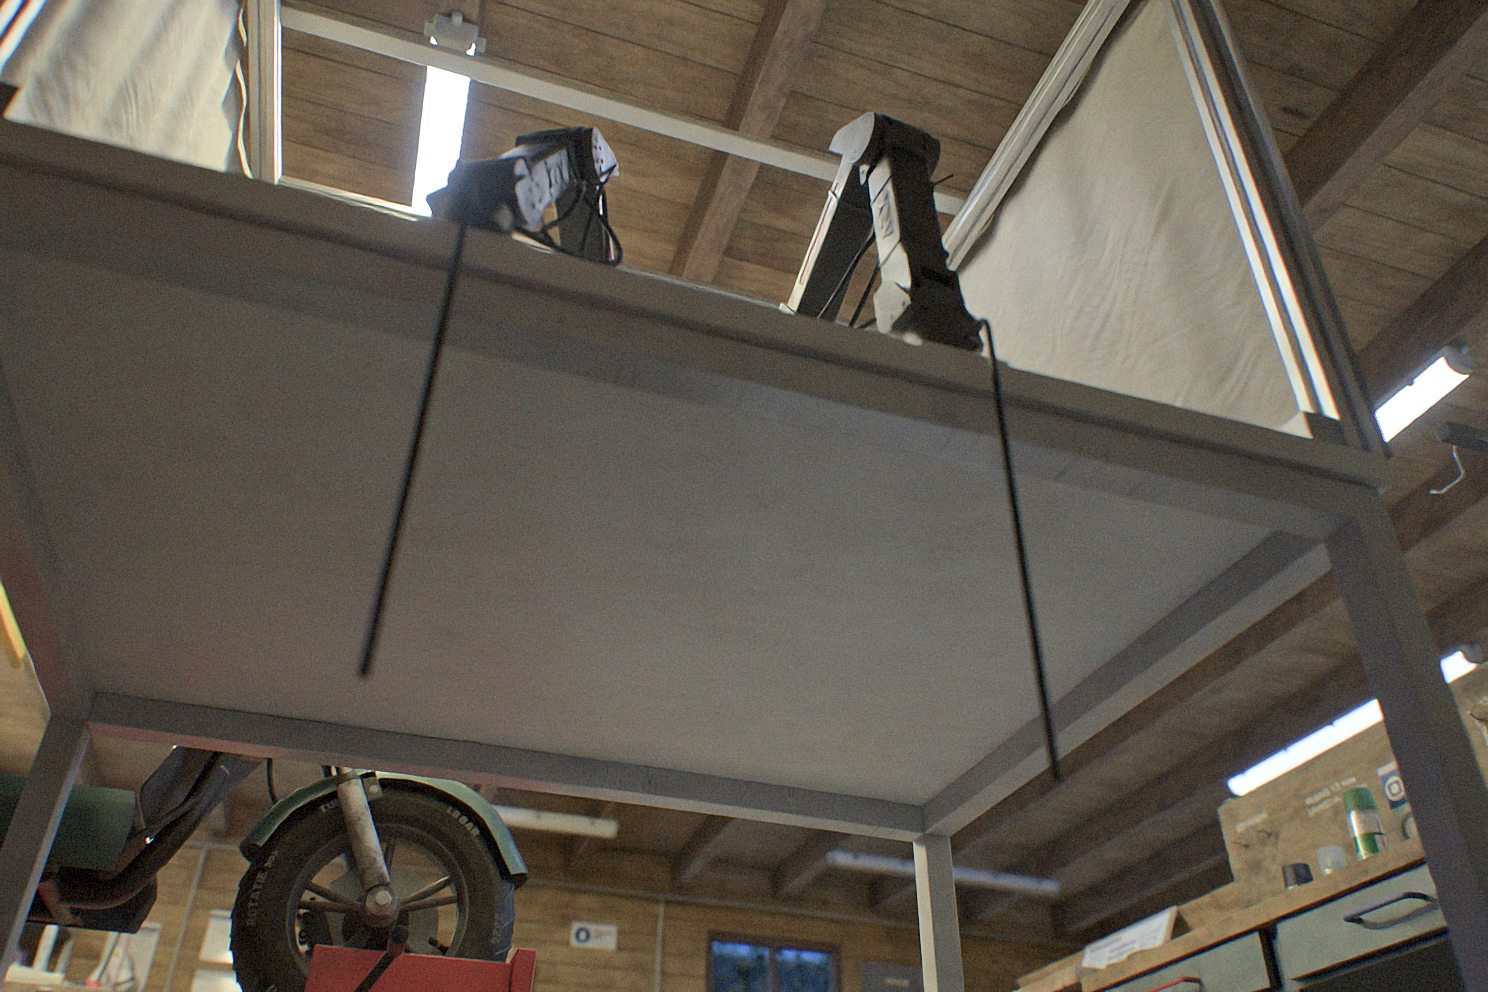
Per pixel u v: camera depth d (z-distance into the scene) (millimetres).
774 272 2862
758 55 2271
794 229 2749
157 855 1787
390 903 1778
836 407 927
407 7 2311
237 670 1423
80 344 948
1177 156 1558
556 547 1183
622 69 2412
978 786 1596
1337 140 2402
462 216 846
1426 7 2226
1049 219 1860
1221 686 4272
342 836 1865
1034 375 995
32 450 1067
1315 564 1102
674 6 2296
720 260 2607
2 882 1328
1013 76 2409
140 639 1362
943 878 1696
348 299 841
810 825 1711
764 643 1343
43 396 1003
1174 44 1626
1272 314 1217
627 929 6226
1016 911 7000
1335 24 2298
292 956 1747
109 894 1737
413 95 2476
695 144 2559
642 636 1335
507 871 1929
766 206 2695
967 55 2371
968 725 1513
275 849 1814
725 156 2409
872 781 1677
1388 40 2310
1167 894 6595
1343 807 2576
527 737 1574
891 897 6470
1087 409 992
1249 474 1025
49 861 1598
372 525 1156
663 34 2346
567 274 890
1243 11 2281
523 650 1369
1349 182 2403
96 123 1288
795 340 929
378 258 853
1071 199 1812
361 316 855
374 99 2487
